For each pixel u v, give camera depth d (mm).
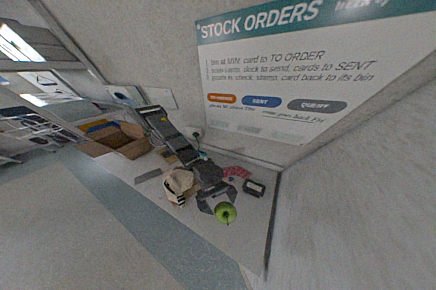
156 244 885
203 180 205
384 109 217
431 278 97
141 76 462
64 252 861
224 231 358
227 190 276
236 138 515
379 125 210
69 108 812
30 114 1620
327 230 200
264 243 331
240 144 539
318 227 220
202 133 603
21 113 1706
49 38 441
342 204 199
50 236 949
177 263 795
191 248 860
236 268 767
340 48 178
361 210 169
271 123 350
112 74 547
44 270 784
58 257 838
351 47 172
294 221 291
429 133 143
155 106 316
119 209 1120
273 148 456
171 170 580
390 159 167
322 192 254
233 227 367
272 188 481
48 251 868
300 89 245
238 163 614
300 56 205
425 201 120
